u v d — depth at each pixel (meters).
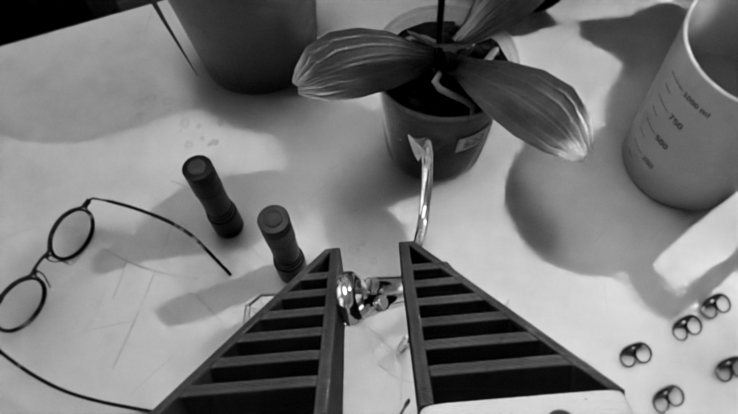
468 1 0.615
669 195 0.482
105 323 0.466
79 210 0.476
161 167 0.532
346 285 0.135
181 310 0.469
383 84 0.387
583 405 0.099
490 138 0.534
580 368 0.107
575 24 0.595
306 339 0.126
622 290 0.464
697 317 0.446
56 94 0.576
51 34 0.614
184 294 0.475
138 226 0.505
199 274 0.482
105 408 0.435
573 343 0.446
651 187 0.489
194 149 0.540
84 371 0.449
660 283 0.465
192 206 0.512
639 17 0.596
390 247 0.488
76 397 0.440
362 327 0.457
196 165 0.414
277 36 0.498
